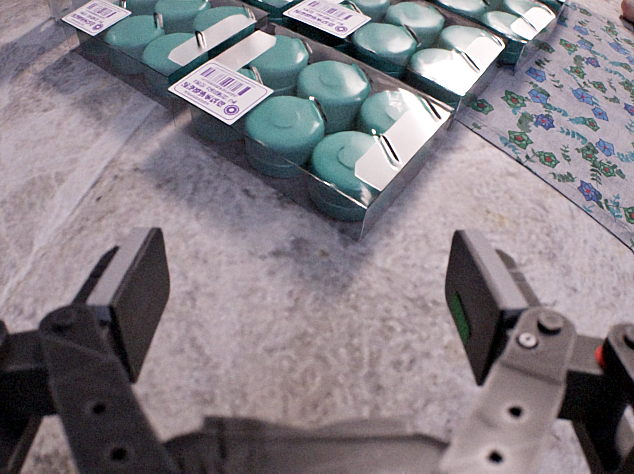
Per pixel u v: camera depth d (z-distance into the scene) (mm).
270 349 199
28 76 292
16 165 246
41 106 274
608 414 83
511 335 91
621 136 287
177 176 246
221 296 211
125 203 235
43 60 302
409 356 200
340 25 280
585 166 267
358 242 229
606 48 353
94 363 75
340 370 196
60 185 240
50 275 210
